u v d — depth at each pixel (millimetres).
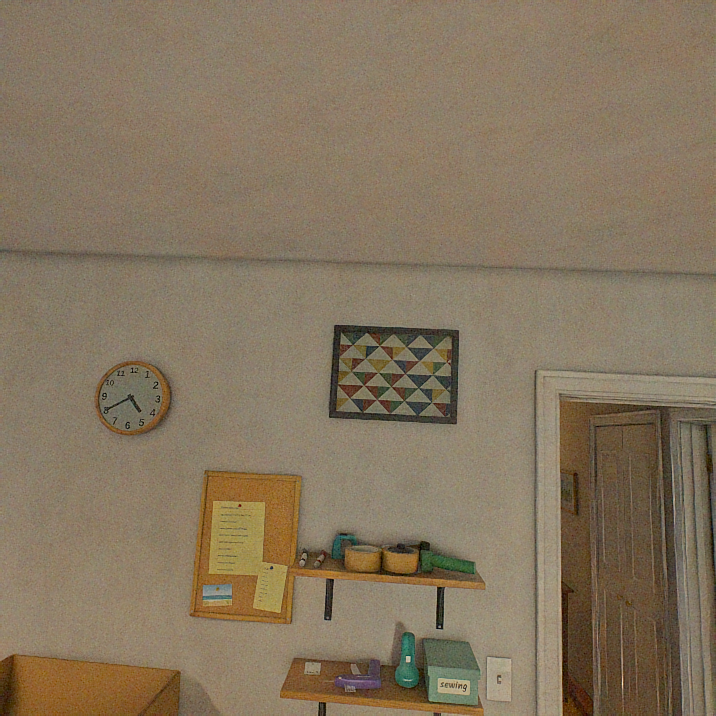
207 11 666
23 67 793
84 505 1536
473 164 999
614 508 3163
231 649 1444
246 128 922
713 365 1499
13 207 1329
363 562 1295
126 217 1353
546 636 1390
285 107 855
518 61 723
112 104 873
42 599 1497
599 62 717
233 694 1424
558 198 1118
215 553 1478
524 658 1397
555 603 1405
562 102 805
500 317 1560
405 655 1308
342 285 1606
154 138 971
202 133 945
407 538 1467
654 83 752
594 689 3288
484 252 1461
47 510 1540
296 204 1219
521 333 1548
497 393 1522
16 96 866
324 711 1401
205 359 1591
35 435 1581
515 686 1387
